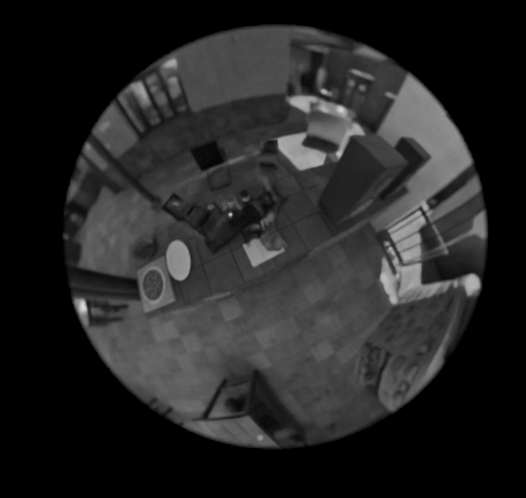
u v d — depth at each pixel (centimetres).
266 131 299.5
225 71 143.3
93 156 109.0
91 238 182.9
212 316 155.3
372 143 49.1
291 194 107.7
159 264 82.1
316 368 131.3
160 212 209.7
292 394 115.2
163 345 130.4
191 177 238.7
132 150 176.3
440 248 102.6
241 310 160.5
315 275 178.6
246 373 127.8
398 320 124.5
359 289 171.0
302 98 438.6
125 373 88.3
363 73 246.4
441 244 101.7
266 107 260.1
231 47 98.5
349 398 105.1
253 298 166.6
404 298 150.5
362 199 67.1
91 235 186.0
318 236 95.3
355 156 54.0
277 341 146.9
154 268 79.8
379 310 158.2
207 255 88.7
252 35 83.9
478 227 49.3
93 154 106.2
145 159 216.9
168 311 72.8
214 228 36.9
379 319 153.0
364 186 58.2
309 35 109.2
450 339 43.5
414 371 48.7
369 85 270.0
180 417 75.1
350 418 84.9
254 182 231.7
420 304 111.4
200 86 151.5
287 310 162.1
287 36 95.3
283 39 101.7
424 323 83.1
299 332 151.6
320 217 100.8
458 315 50.7
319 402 107.2
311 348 143.0
